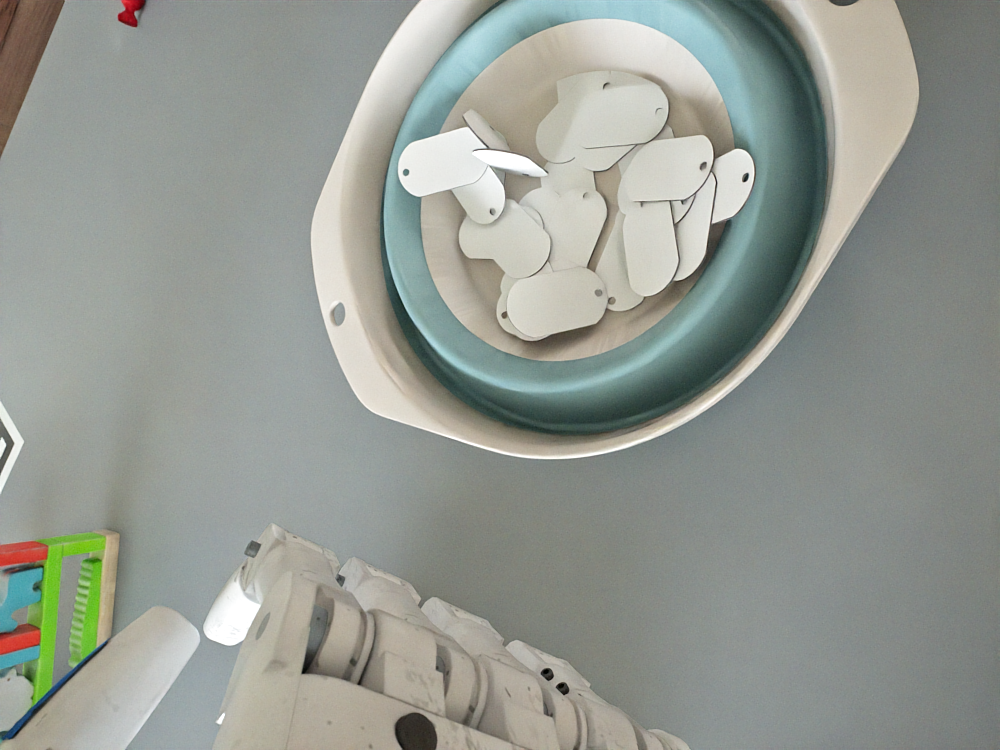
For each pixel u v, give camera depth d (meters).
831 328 0.288
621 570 0.327
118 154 0.557
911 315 0.274
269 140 0.468
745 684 0.296
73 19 0.606
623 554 0.327
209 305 0.489
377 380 0.356
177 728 0.478
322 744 0.077
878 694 0.271
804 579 0.287
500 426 0.340
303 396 0.437
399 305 0.390
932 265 0.271
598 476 0.335
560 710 0.110
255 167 0.474
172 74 0.528
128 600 0.515
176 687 0.481
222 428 0.474
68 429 0.569
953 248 0.268
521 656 0.151
